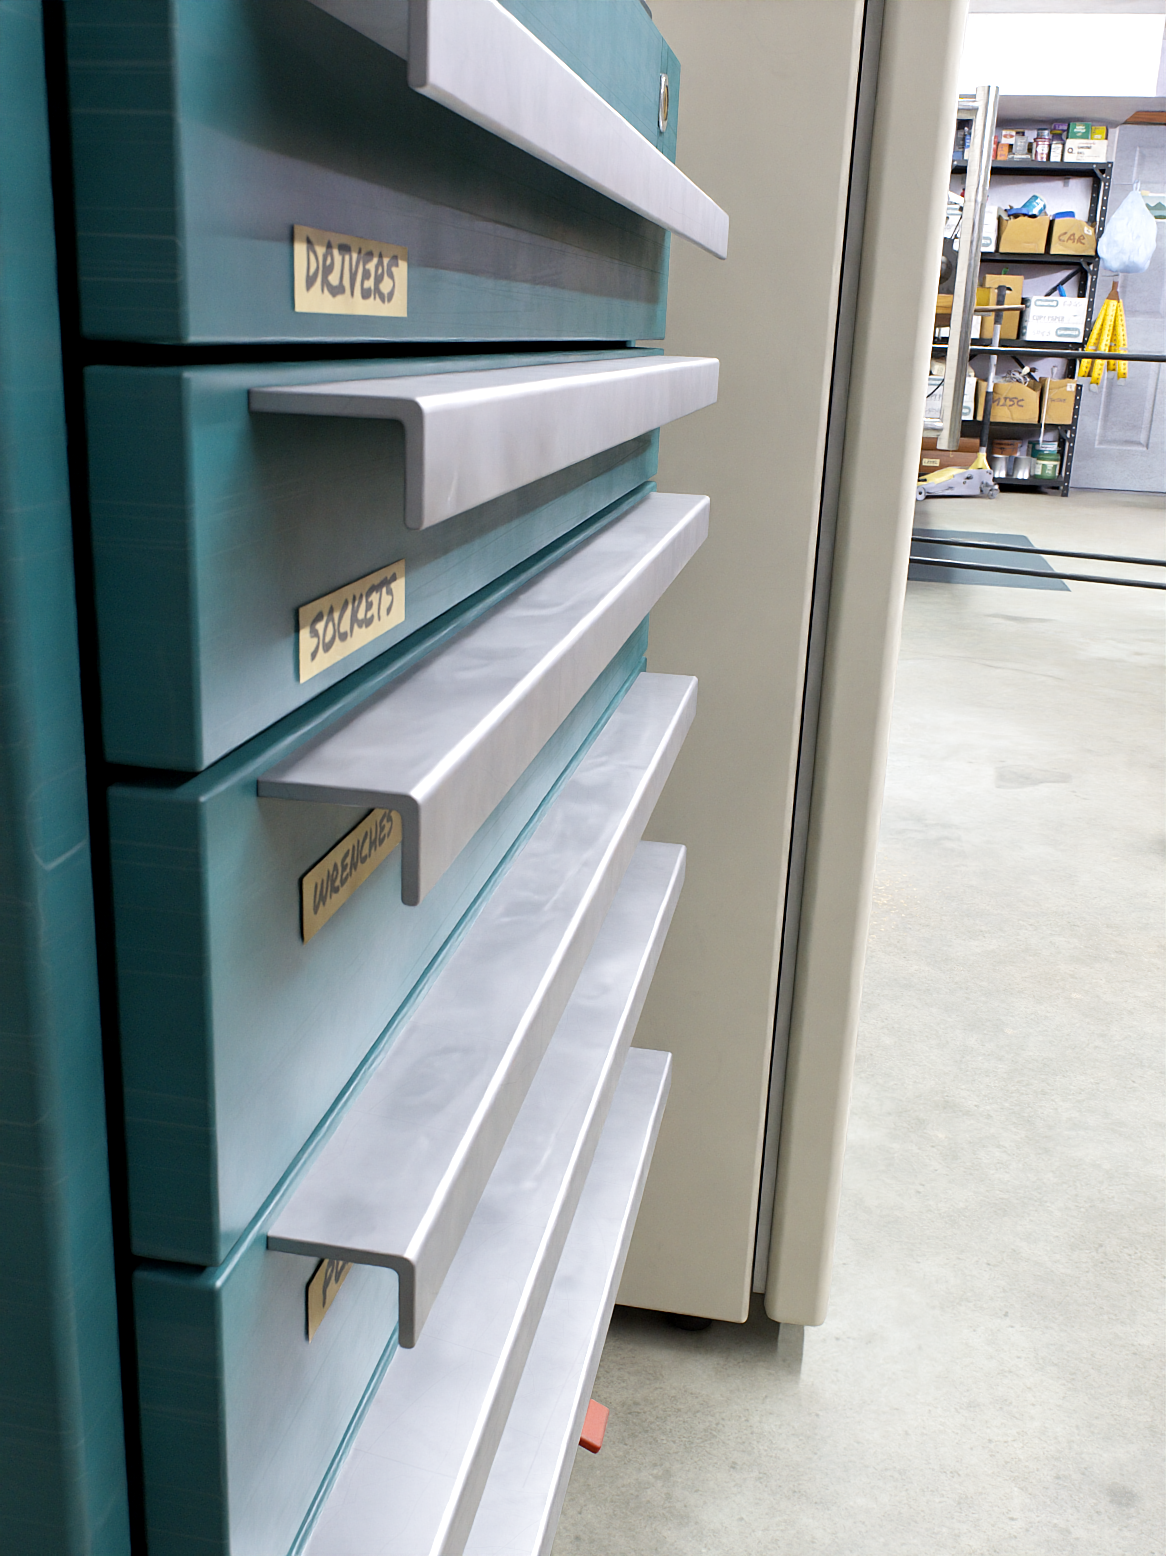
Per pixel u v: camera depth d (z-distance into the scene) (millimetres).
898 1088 1671
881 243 957
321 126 295
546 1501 575
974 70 7201
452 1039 415
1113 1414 1174
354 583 340
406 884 293
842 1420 1155
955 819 2622
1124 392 8649
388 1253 319
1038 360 8597
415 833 290
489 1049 411
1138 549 6280
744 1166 1163
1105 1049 1784
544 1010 450
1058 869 2393
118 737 268
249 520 278
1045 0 6809
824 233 961
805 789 1081
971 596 4940
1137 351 8576
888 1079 1690
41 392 240
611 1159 814
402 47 327
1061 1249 1385
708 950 1117
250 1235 317
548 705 410
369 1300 411
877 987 1929
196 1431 311
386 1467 401
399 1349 447
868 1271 1341
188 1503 317
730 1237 1183
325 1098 356
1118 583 3998
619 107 626
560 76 351
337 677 336
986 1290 1321
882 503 1002
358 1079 384
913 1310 1289
